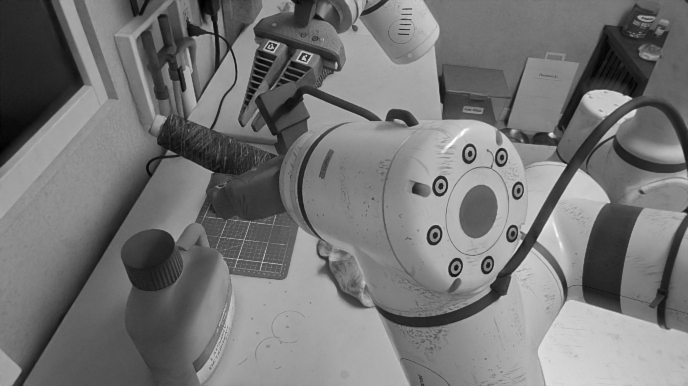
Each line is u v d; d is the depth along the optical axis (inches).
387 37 28.44
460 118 103.67
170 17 43.46
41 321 30.40
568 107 114.20
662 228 12.21
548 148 56.80
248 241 35.78
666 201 38.31
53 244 30.72
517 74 110.98
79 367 27.86
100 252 36.65
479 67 110.66
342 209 10.52
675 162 35.34
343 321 31.36
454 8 101.20
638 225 12.59
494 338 10.82
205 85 55.99
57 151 31.18
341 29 26.05
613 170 39.33
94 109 34.88
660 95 33.40
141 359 28.48
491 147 9.39
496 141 9.73
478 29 104.03
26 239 28.10
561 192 10.18
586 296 13.51
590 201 14.25
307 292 32.86
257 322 30.87
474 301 10.33
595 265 12.89
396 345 11.92
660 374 35.84
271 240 36.01
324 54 23.22
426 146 8.79
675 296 11.61
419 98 53.18
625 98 45.10
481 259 9.68
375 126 11.16
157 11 38.76
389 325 11.57
